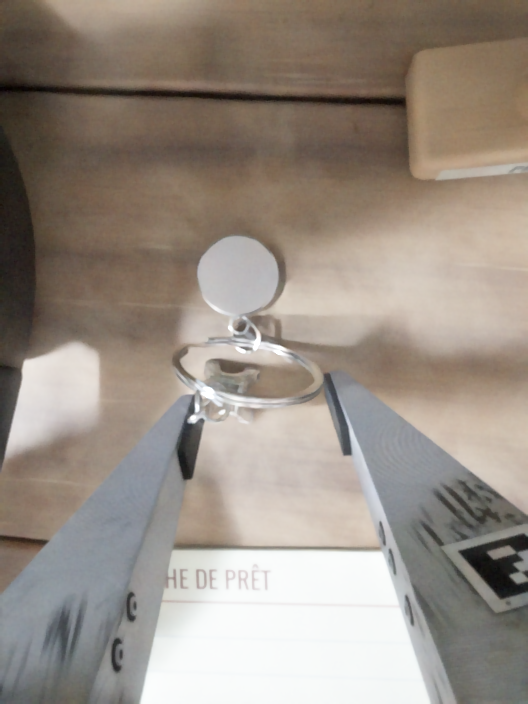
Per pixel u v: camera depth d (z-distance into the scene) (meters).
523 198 0.142
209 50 0.147
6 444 0.135
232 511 0.155
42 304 0.157
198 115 0.149
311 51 0.145
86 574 0.077
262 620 0.154
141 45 0.149
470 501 0.078
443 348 0.146
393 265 0.146
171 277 0.152
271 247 0.149
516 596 0.060
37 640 0.066
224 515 0.155
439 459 0.091
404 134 0.144
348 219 0.146
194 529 0.156
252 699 0.155
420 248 0.145
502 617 0.058
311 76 0.145
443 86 0.126
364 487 0.100
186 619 0.156
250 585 0.153
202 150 0.149
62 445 0.159
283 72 0.146
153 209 0.152
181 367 0.124
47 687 0.059
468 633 0.056
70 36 0.151
